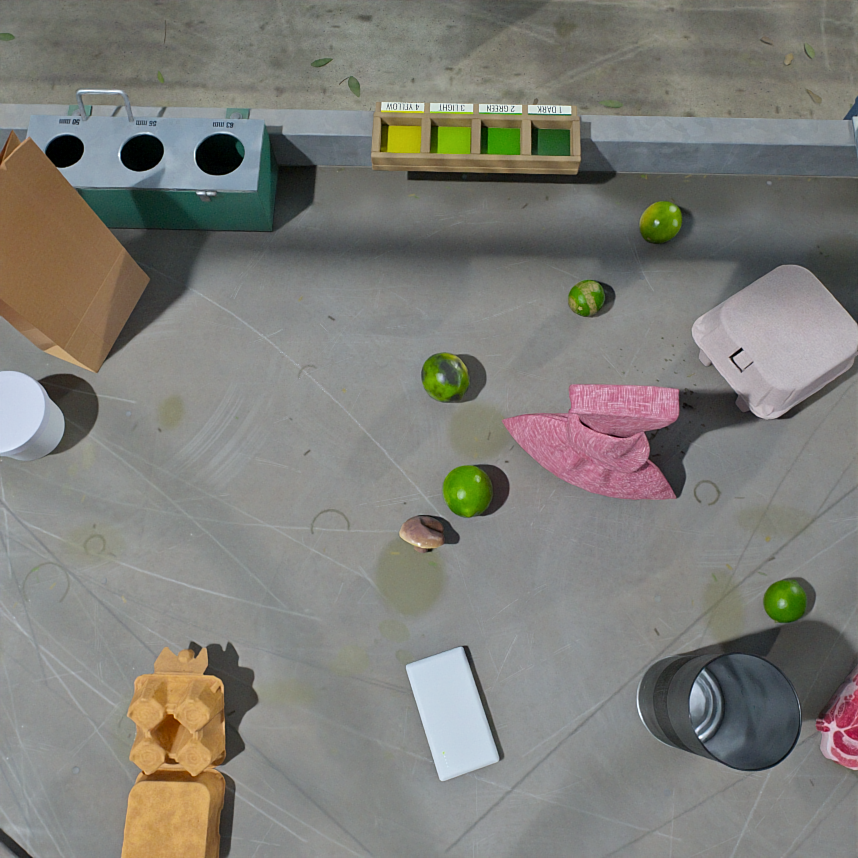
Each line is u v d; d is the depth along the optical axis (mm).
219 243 1092
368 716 915
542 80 2012
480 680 925
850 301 1056
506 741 906
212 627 946
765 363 916
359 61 2035
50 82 2029
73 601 957
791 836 874
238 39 2060
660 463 996
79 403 1028
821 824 877
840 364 925
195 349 1048
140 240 1095
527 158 1008
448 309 1060
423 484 992
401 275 1075
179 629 946
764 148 1056
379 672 929
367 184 1116
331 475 997
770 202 1100
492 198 1107
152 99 2010
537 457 975
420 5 2083
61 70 2039
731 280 1067
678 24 2056
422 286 1070
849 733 885
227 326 1057
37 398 951
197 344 1050
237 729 913
